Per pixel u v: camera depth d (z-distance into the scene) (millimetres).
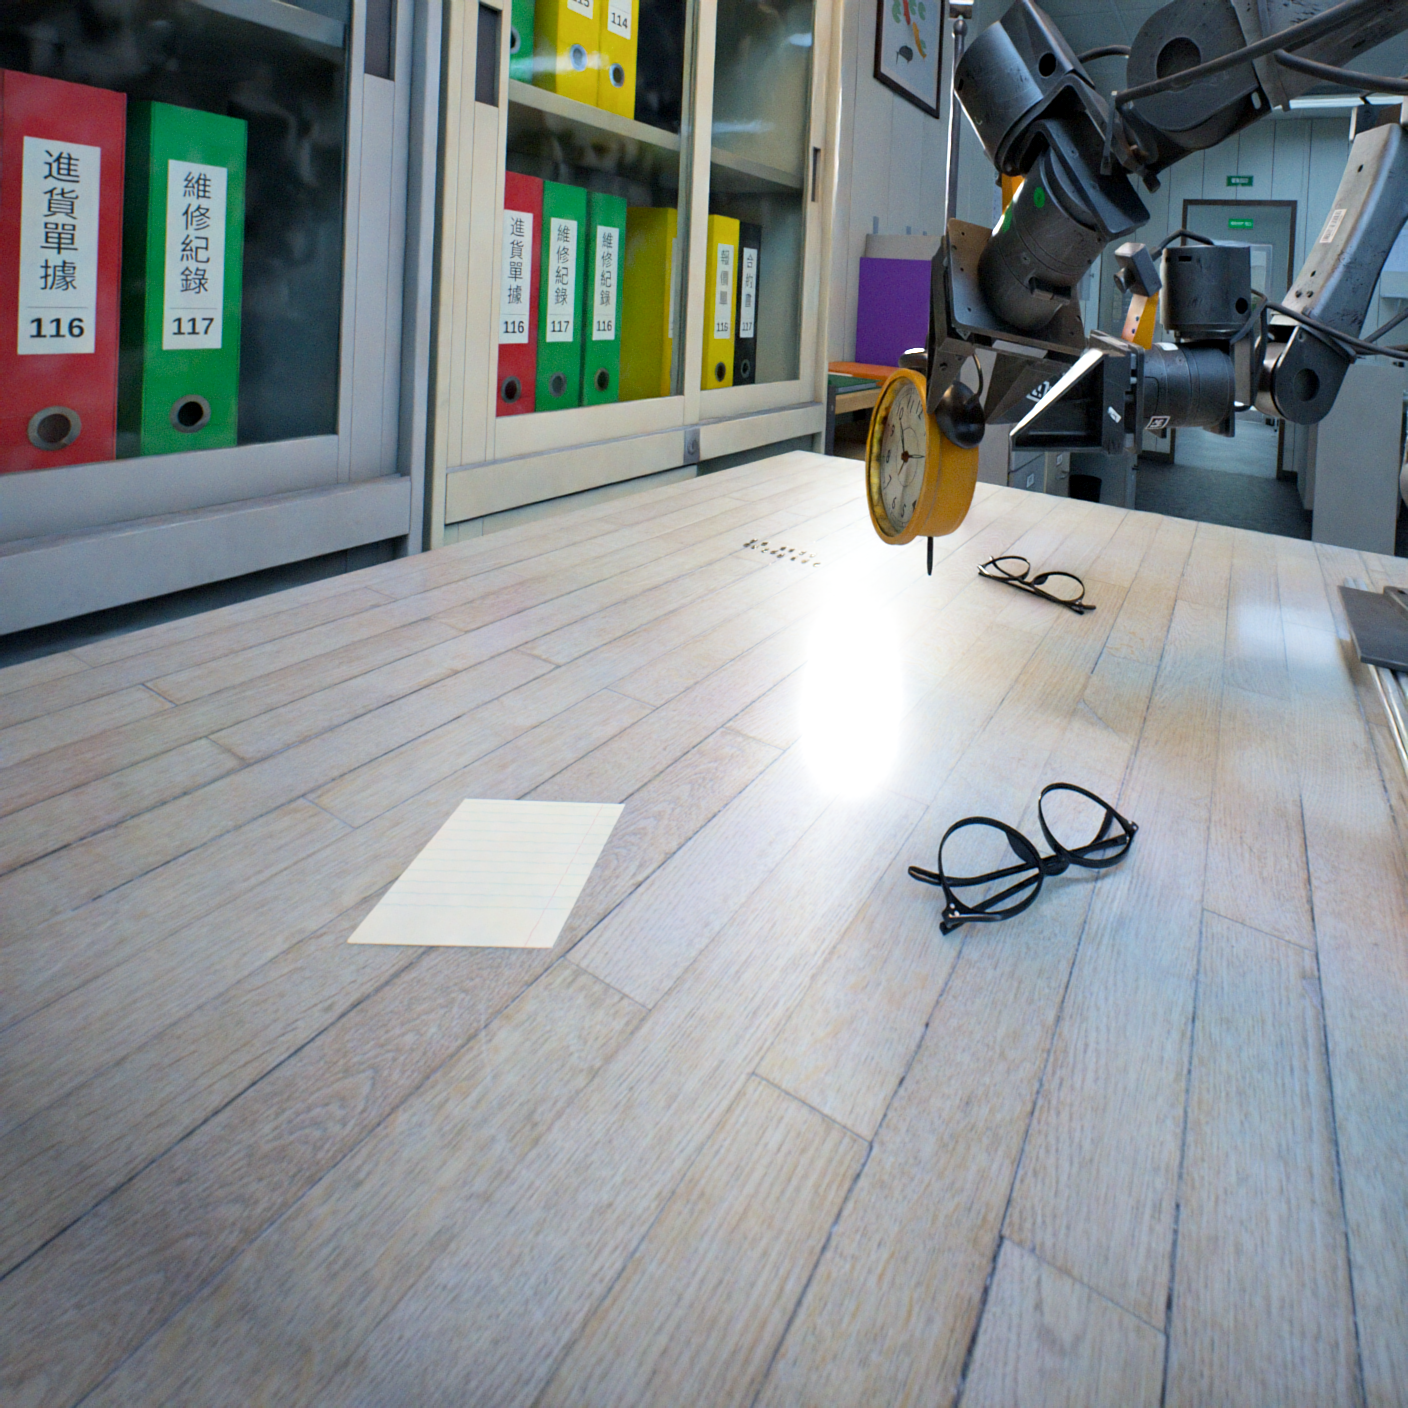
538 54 1125
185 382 756
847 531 974
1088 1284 236
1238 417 10826
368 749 468
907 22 2977
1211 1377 218
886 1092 288
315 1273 225
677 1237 240
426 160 848
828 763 488
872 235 2745
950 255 507
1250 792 491
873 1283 232
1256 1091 300
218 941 331
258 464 737
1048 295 467
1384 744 562
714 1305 225
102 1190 241
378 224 827
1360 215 647
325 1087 276
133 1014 297
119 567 631
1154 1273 240
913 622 712
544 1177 253
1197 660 677
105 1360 205
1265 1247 249
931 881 379
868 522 1020
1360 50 387
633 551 846
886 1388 210
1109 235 422
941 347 510
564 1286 226
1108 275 7464
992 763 501
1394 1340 229
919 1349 219
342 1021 300
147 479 662
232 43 819
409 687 540
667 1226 243
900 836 426
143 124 727
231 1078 276
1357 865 431
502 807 425
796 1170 261
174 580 665
